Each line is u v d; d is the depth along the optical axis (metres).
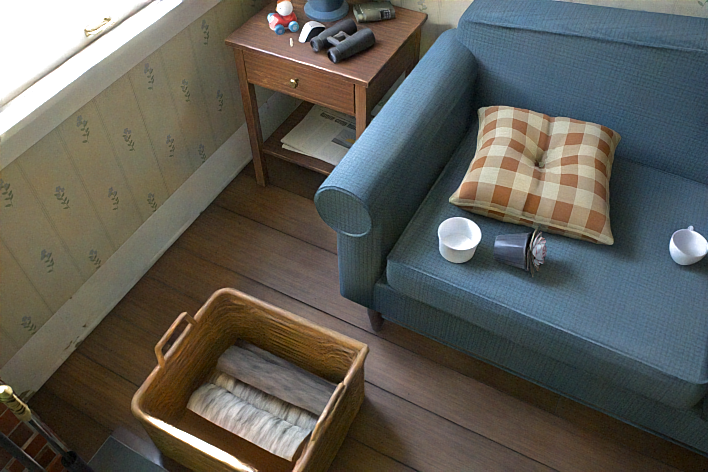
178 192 2.051
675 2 1.563
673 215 1.545
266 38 1.809
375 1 1.946
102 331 1.869
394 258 1.481
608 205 1.489
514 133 1.559
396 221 1.571
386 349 1.818
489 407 1.692
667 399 1.307
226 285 1.979
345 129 2.190
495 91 1.795
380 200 1.403
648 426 1.464
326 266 2.026
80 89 1.505
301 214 2.181
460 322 1.546
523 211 1.468
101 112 1.618
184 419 1.665
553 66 1.648
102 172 1.702
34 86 1.408
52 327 1.721
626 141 1.696
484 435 1.639
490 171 1.473
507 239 1.405
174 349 1.529
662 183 1.622
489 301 1.393
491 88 1.795
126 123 1.719
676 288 1.395
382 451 1.615
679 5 1.563
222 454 1.352
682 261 1.406
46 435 1.223
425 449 1.617
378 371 1.770
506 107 1.637
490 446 1.619
